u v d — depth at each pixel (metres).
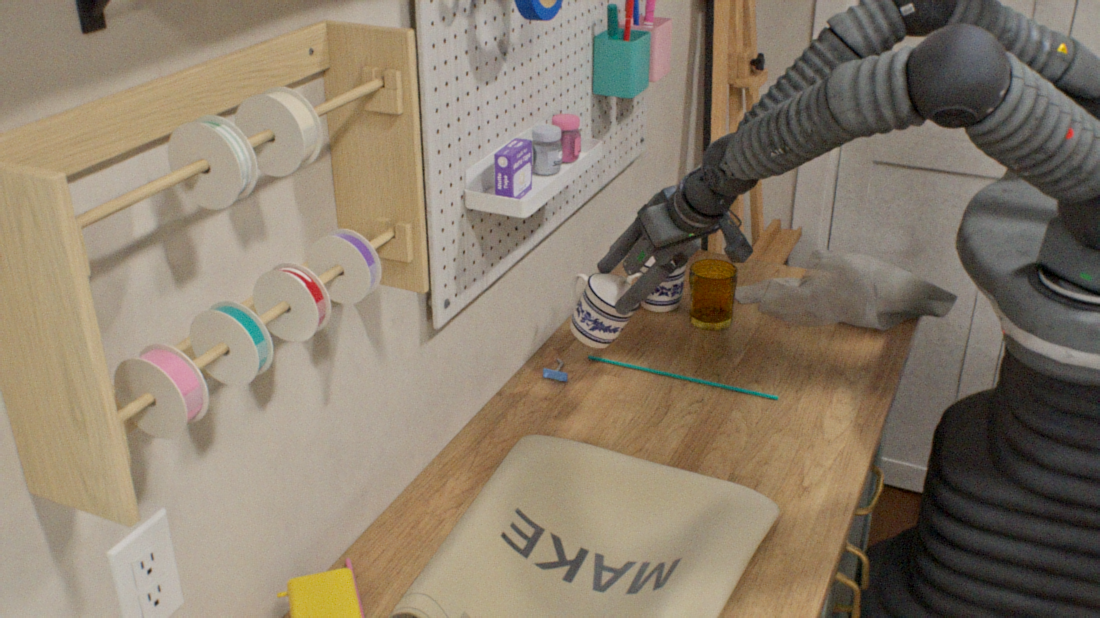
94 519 0.934
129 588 0.984
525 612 1.226
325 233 1.165
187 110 0.924
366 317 1.274
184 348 0.979
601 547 1.315
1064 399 1.368
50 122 0.798
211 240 1.001
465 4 1.298
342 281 1.070
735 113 2.275
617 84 1.687
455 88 1.316
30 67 0.787
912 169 2.564
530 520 1.326
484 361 1.597
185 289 0.982
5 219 0.731
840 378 1.687
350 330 1.248
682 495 1.351
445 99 1.299
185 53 0.925
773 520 1.331
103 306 0.896
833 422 1.578
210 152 0.854
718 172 1.260
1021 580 1.516
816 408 1.611
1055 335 1.219
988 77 0.989
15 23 0.769
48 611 0.907
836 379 1.684
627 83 1.679
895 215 2.628
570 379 1.684
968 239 1.409
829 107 1.092
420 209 1.128
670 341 1.791
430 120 1.276
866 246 2.691
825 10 2.434
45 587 0.898
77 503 0.839
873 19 1.417
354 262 1.053
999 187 1.549
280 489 1.182
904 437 2.869
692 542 1.274
